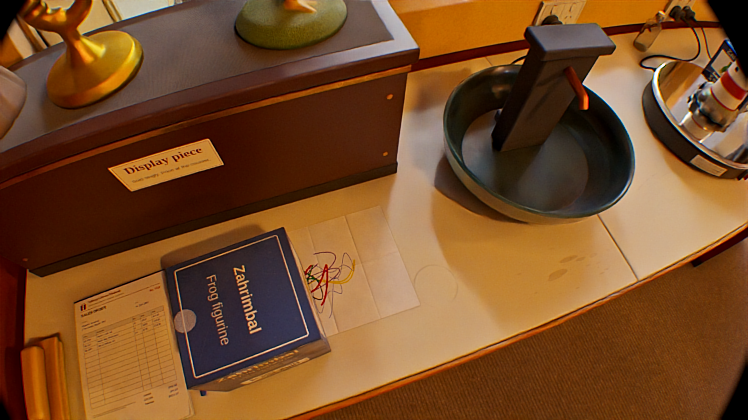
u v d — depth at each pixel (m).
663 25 0.810
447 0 0.593
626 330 1.227
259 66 0.354
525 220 0.480
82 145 0.325
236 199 0.505
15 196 0.350
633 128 0.632
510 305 0.483
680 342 1.198
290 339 0.350
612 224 0.539
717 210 0.550
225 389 0.407
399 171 0.584
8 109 0.321
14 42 0.385
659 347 1.194
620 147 0.523
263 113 0.385
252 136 0.409
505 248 0.521
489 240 0.527
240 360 0.341
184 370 0.336
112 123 0.323
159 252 0.520
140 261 0.513
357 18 0.390
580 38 0.402
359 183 0.572
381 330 0.468
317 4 0.365
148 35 0.386
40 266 0.476
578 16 0.682
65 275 0.501
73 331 0.463
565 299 0.485
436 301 0.486
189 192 0.457
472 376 1.170
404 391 1.151
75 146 0.322
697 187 0.572
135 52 0.352
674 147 0.592
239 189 0.487
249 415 0.421
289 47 0.361
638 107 0.658
